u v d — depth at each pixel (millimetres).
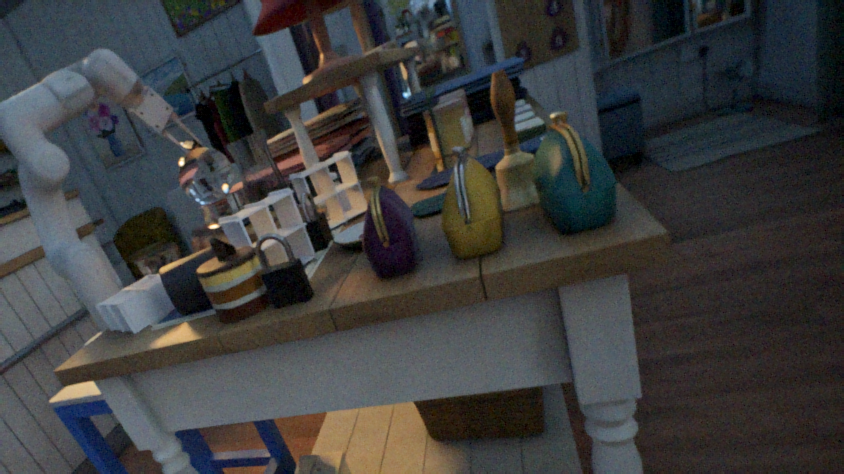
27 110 908
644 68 3178
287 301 605
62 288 2020
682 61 3097
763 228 1758
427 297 506
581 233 470
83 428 1090
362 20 1381
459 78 1368
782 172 2073
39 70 4492
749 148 2404
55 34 4271
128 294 811
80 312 1964
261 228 716
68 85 944
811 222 1679
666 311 1557
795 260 1534
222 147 3950
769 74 2907
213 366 718
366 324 545
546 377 564
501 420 1059
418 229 684
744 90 3073
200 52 3977
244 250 637
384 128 979
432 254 575
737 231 1806
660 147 2919
